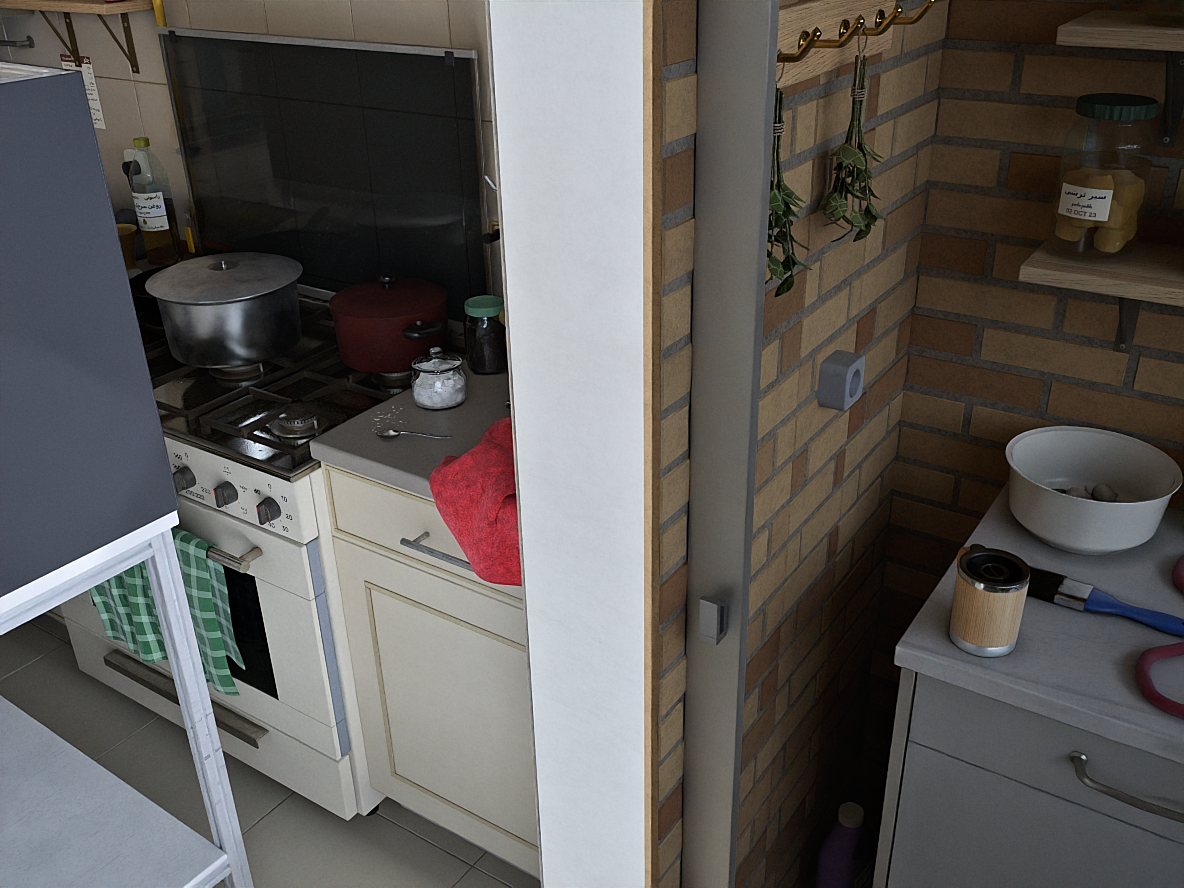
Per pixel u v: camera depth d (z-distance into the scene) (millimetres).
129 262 2639
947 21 1592
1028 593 1488
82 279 1424
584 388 1190
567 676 1396
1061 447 1699
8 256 1339
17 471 1418
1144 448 1636
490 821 2023
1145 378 1632
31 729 2220
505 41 1070
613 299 1121
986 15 1557
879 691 2137
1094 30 1317
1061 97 1548
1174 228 1531
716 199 1078
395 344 2062
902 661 1403
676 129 1029
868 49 1333
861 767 2239
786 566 1579
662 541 1217
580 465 1238
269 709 2192
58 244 1386
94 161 1397
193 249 2694
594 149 1062
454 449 1802
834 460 1652
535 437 1260
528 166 1114
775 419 1408
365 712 2115
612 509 1238
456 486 1672
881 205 1548
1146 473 1636
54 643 2853
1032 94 1568
